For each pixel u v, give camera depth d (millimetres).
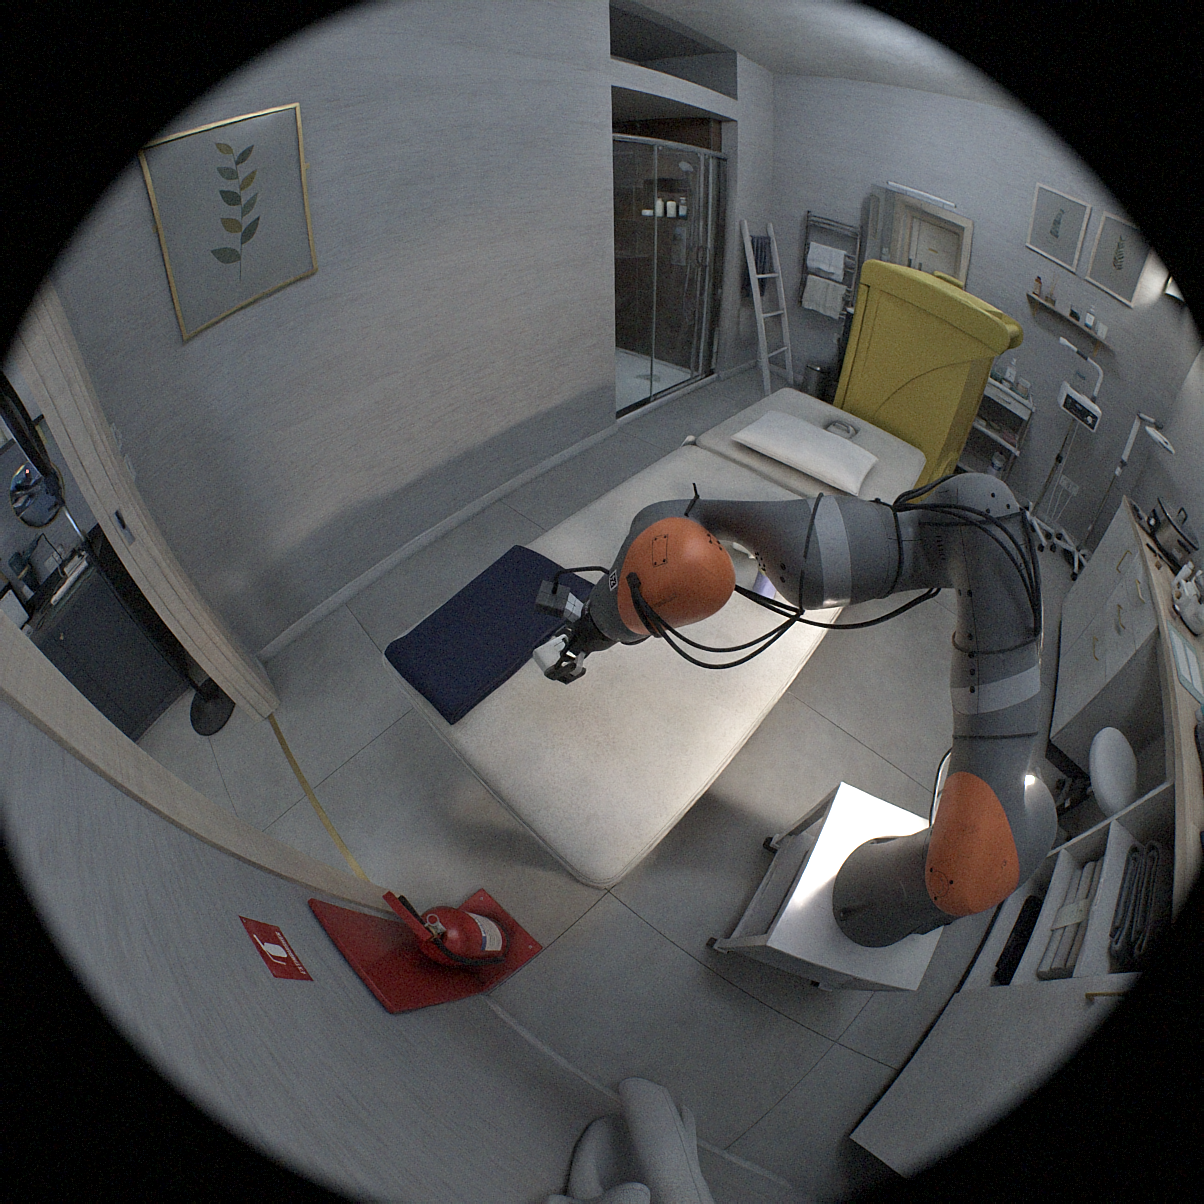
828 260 2395
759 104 1624
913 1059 598
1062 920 567
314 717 1542
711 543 540
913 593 1894
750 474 1388
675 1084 761
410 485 1883
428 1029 532
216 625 1222
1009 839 344
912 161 1419
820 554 488
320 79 490
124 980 114
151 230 474
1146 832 464
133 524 802
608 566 1129
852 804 818
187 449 1029
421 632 985
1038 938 590
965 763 430
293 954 412
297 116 543
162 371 802
